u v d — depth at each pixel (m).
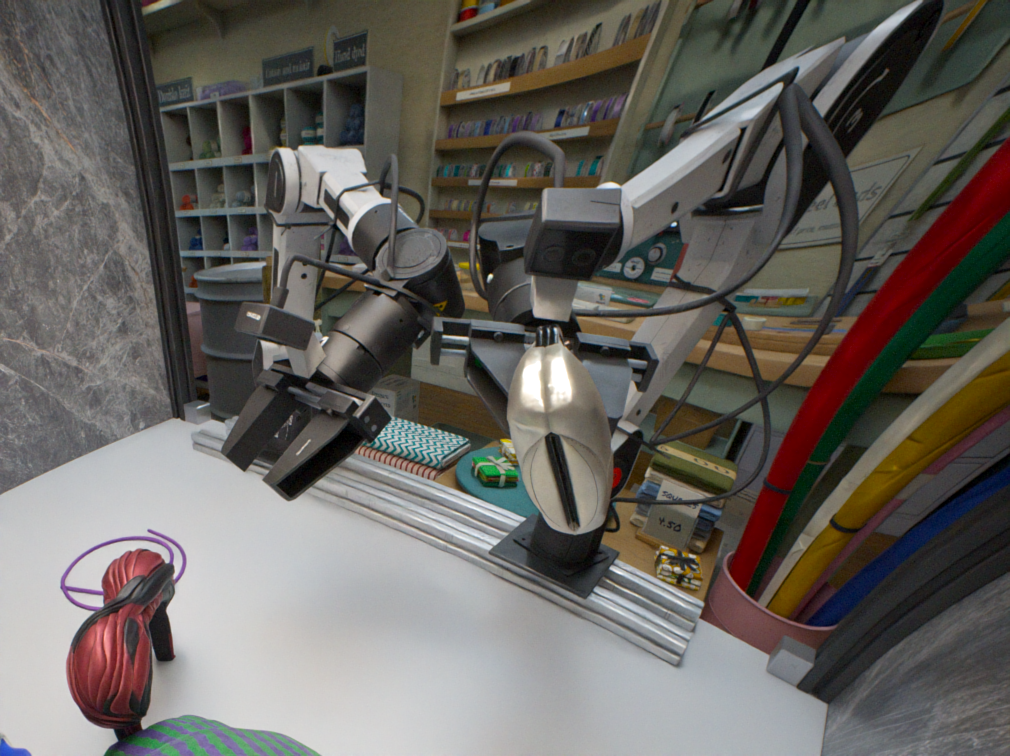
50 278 0.733
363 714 0.526
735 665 0.561
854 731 0.431
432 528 0.699
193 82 3.381
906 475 0.738
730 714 0.512
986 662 0.342
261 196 3.296
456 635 0.598
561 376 0.208
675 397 1.174
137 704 0.406
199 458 0.916
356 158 0.455
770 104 0.345
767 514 0.963
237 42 3.082
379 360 0.398
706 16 2.049
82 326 0.817
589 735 0.501
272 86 2.791
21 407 0.818
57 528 0.777
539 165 2.446
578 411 0.209
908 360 0.918
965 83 1.853
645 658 0.570
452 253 3.071
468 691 0.543
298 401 0.453
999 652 0.340
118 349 0.890
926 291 0.711
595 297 1.345
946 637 0.392
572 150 2.395
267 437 0.459
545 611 0.625
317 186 0.450
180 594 0.656
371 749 0.498
